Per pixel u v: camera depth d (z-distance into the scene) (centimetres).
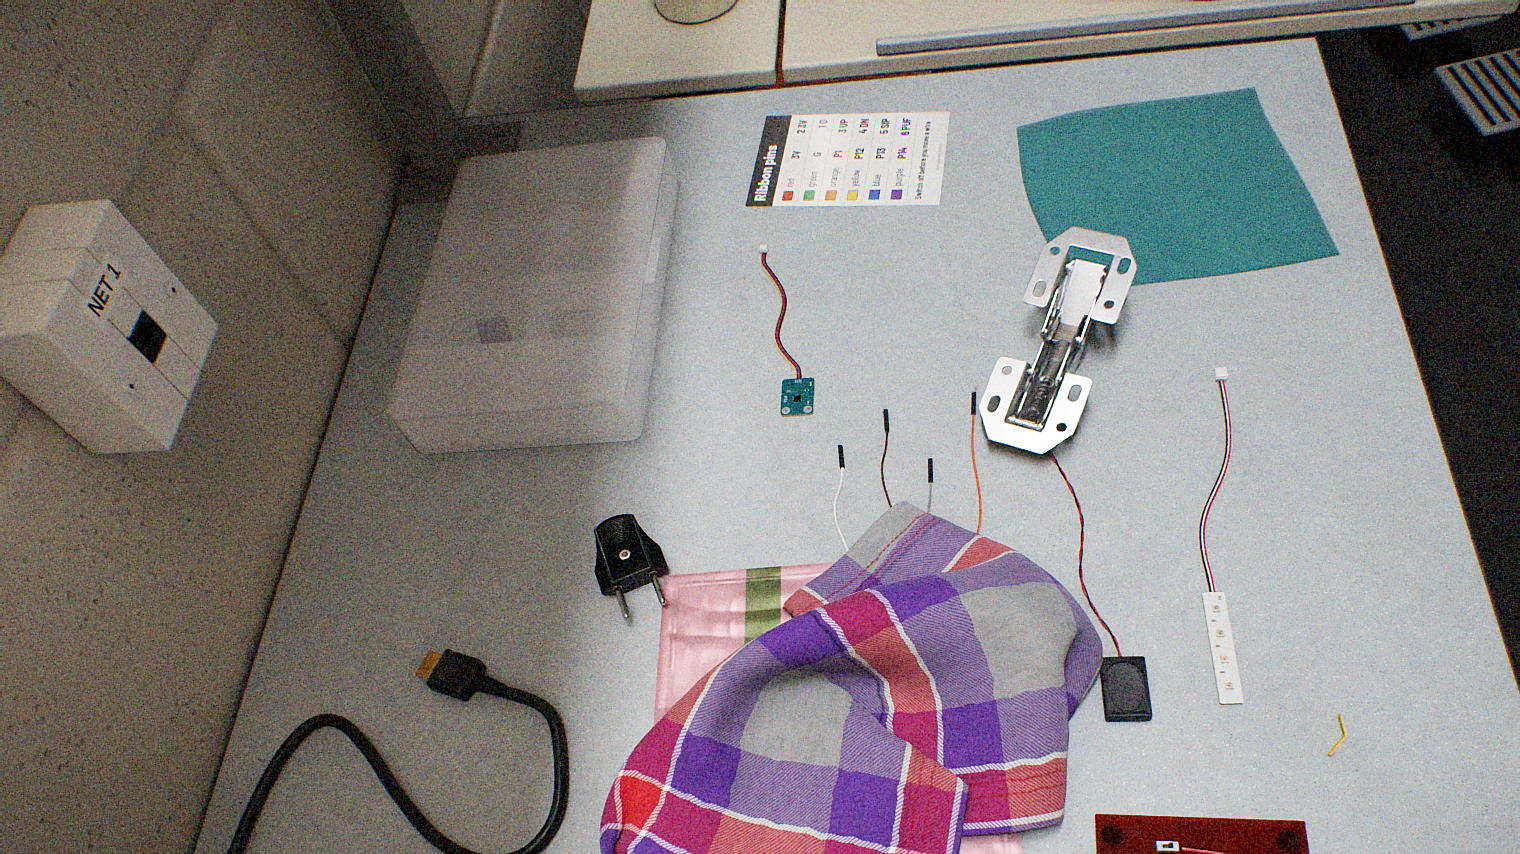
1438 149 179.1
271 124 57.5
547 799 48.3
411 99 65.1
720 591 52.4
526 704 50.3
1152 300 58.2
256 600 54.8
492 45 86.6
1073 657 46.9
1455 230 170.2
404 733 50.9
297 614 55.0
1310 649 47.4
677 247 64.7
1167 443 53.6
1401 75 188.8
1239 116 64.2
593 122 71.5
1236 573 49.7
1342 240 58.6
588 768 48.8
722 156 68.2
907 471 54.7
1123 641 48.7
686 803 45.6
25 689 41.1
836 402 57.4
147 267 43.3
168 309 44.4
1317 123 63.2
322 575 56.0
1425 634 47.1
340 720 50.9
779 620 51.2
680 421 58.1
